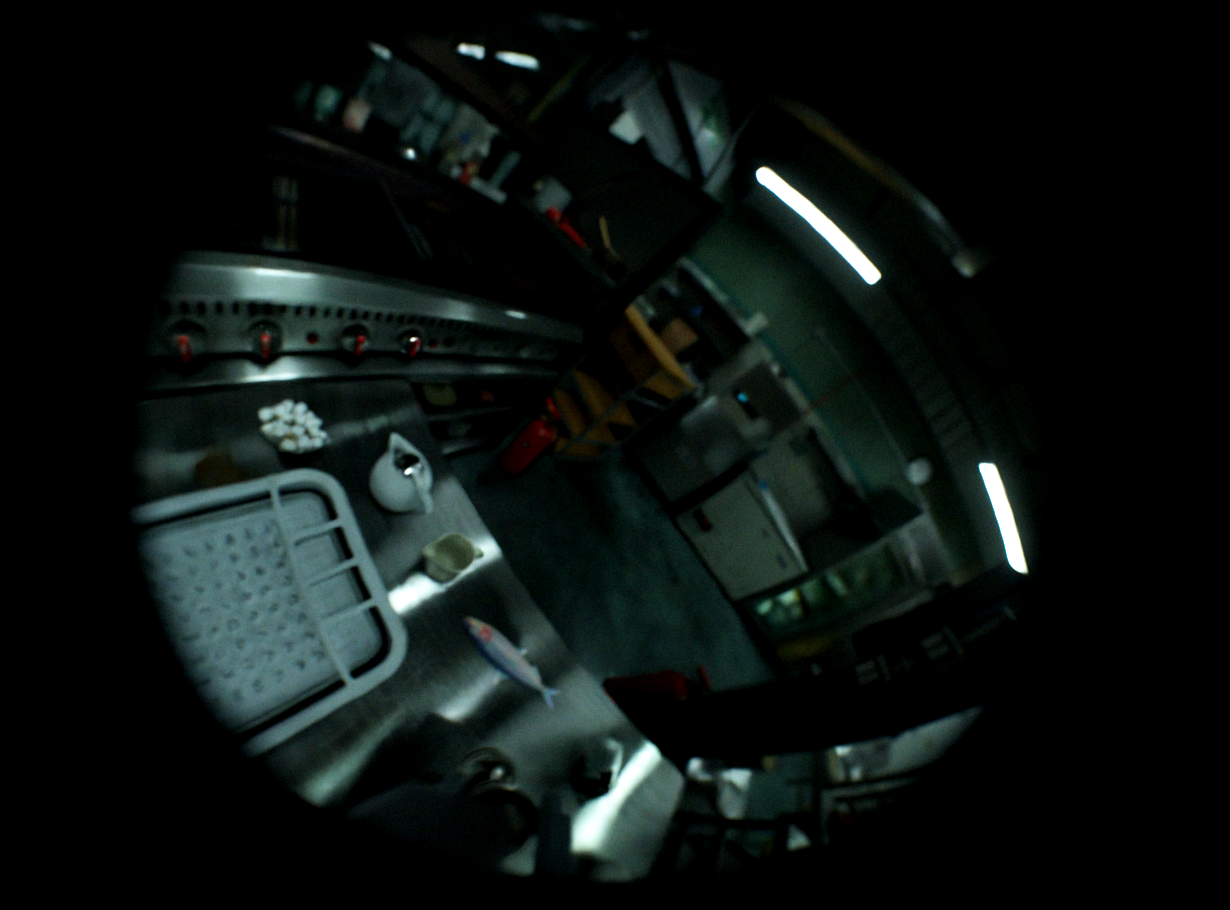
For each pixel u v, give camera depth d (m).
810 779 1.267
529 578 1.305
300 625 0.228
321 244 0.380
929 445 1.870
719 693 1.275
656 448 2.570
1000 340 1.152
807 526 2.637
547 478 1.821
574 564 1.553
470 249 0.856
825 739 0.385
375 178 0.605
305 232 0.454
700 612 2.101
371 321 0.495
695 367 2.625
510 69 1.626
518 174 1.139
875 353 2.028
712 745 0.541
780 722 0.454
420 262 0.531
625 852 0.266
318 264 0.340
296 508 0.297
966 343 1.537
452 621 0.406
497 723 0.340
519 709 0.377
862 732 0.340
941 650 0.293
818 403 2.380
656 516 2.509
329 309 0.420
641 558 2.004
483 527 0.560
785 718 0.456
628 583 1.755
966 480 1.698
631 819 0.322
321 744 0.178
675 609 1.913
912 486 2.006
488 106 0.738
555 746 0.365
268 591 0.216
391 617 0.294
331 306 0.374
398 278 0.480
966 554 1.698
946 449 1.809
